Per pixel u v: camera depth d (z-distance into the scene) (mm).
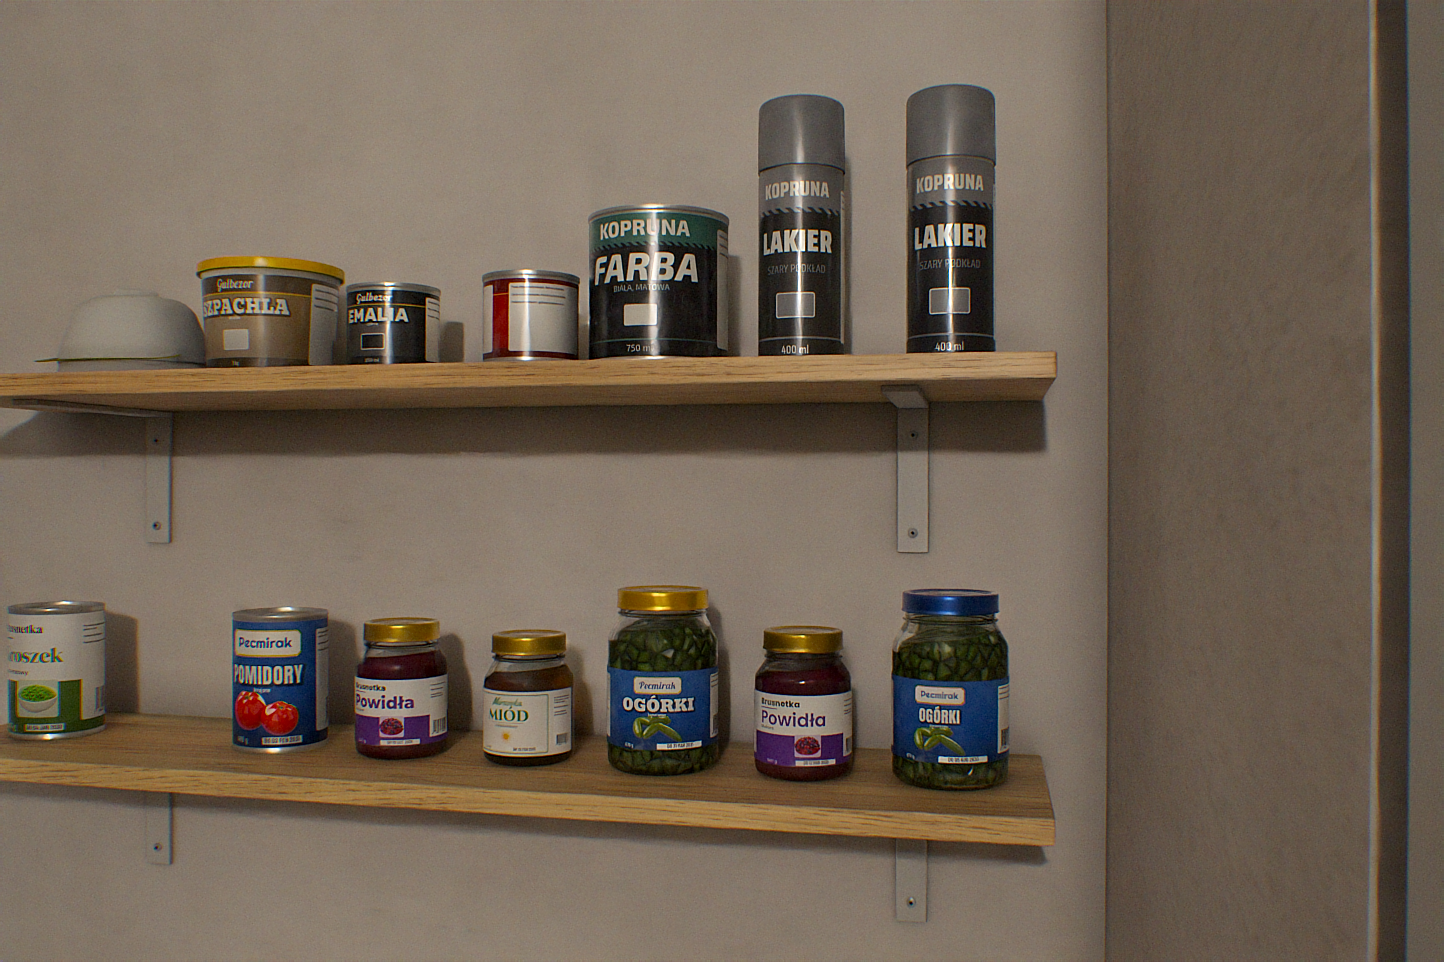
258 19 1128
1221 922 499
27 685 1018
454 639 1086
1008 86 990
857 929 1013
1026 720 986
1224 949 492
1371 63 308
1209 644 532
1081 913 977
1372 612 308
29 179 1178
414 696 957
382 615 1100
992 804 826
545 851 1068
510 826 1075
